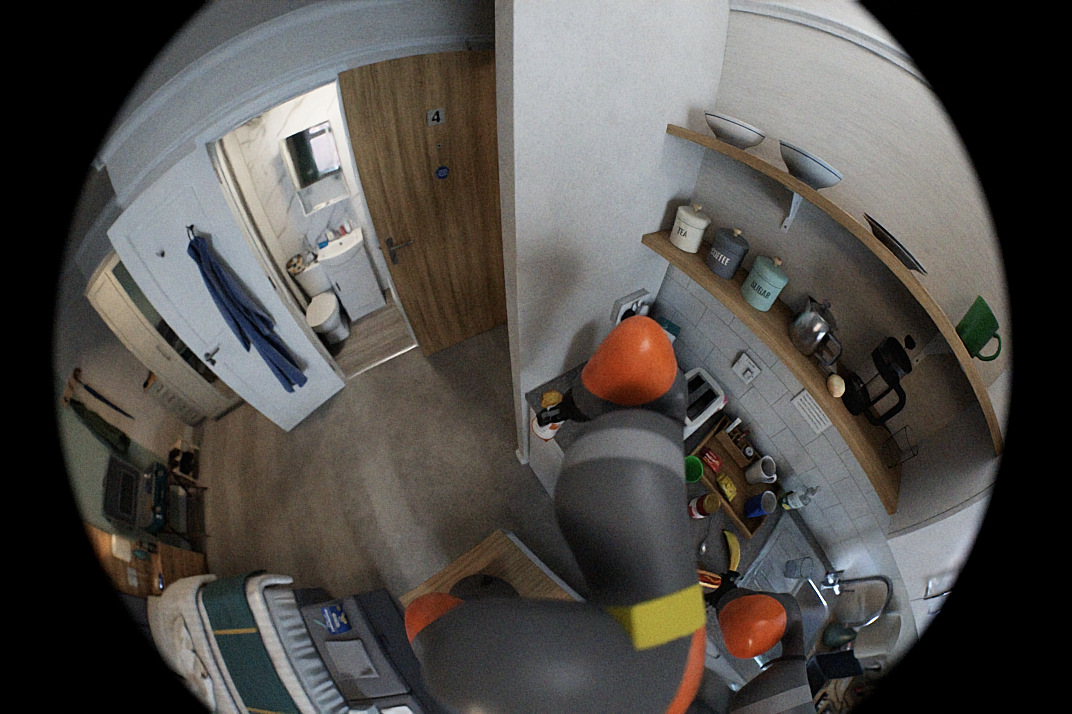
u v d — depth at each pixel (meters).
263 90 0.396
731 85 0.330
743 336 0.701
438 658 0.085
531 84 0.266
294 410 1.612
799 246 0.428
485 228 1.610
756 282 0.471
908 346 0.170
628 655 0.087
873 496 0.291
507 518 1.431
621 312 0.838
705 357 0.881
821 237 0.360
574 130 0.359
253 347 1.136
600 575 0.177
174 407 1.131
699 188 0.617
